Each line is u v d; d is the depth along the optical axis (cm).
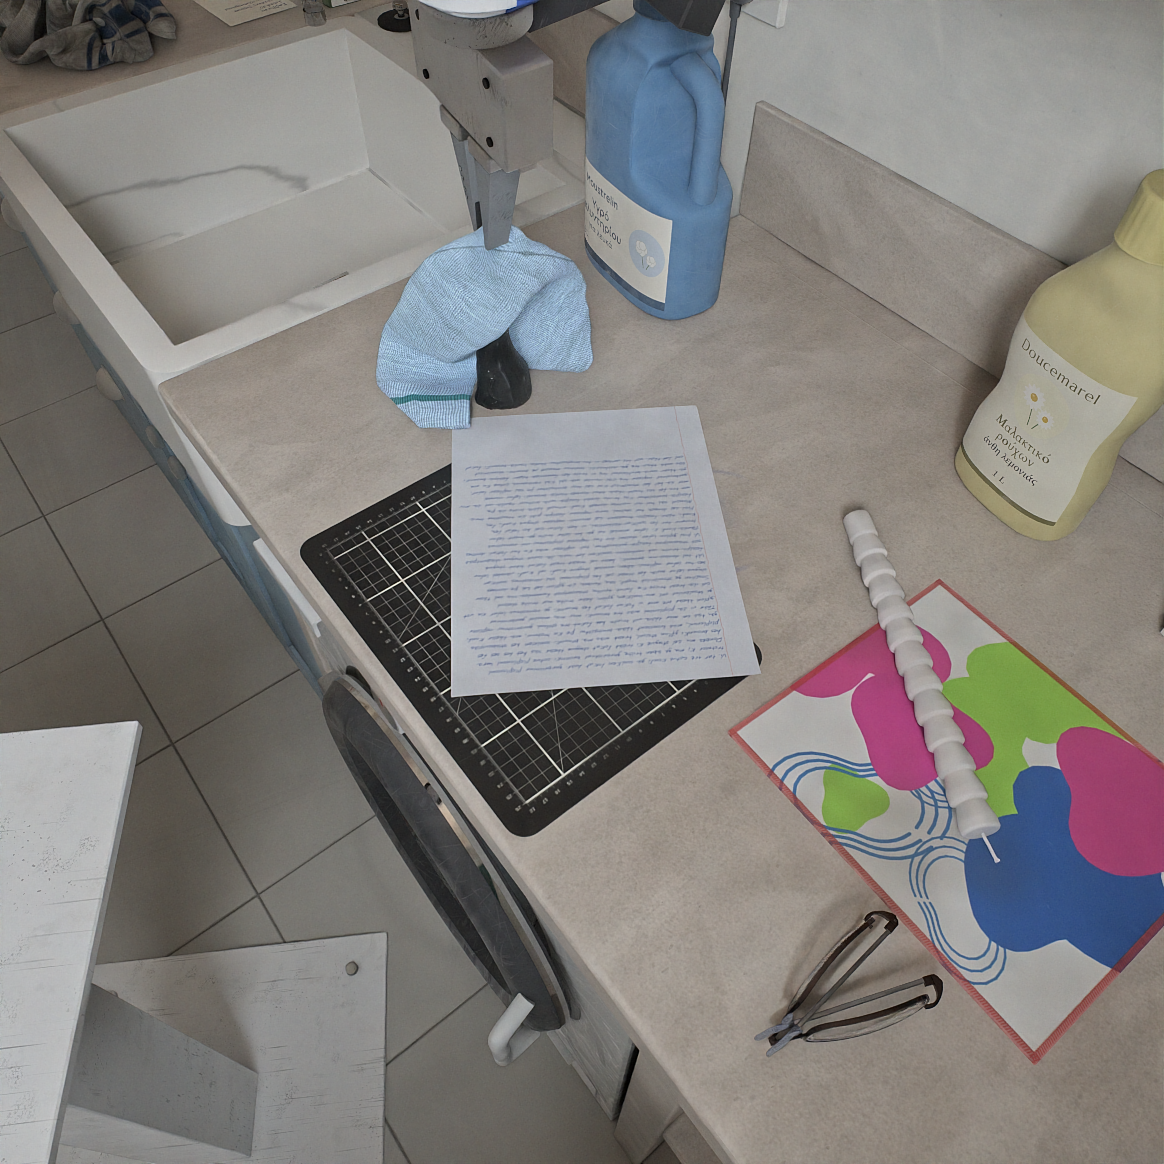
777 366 83.3
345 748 108.7
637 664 63.7
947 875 54.9
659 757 59.7
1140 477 75.4
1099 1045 49.7
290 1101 124.7
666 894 54.4
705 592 67.5
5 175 101.7
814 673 63.3
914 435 78.1
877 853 55.7
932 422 79.0
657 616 66.1
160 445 122.3
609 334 85.9
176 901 142.1
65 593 177.3
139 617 174.1
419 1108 125.4
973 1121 47.4
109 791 66.6
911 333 86.4
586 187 86.8
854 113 81.9
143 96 115.1
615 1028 78.2
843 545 70.7
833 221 88.4
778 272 92.0
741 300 89.2
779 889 54.6
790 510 72.8
